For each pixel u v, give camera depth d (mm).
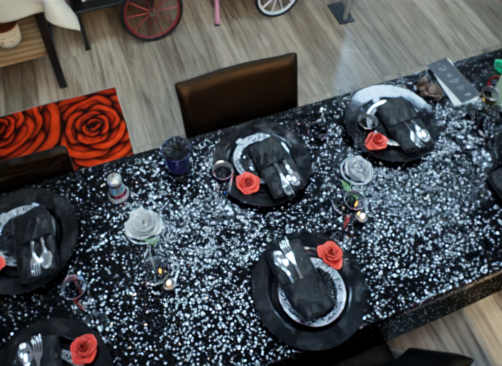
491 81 1884
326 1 3324
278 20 3205
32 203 1518
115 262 1433
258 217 1529
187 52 3018
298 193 1556
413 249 1484
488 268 1454
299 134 1714
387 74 2960
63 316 1342
